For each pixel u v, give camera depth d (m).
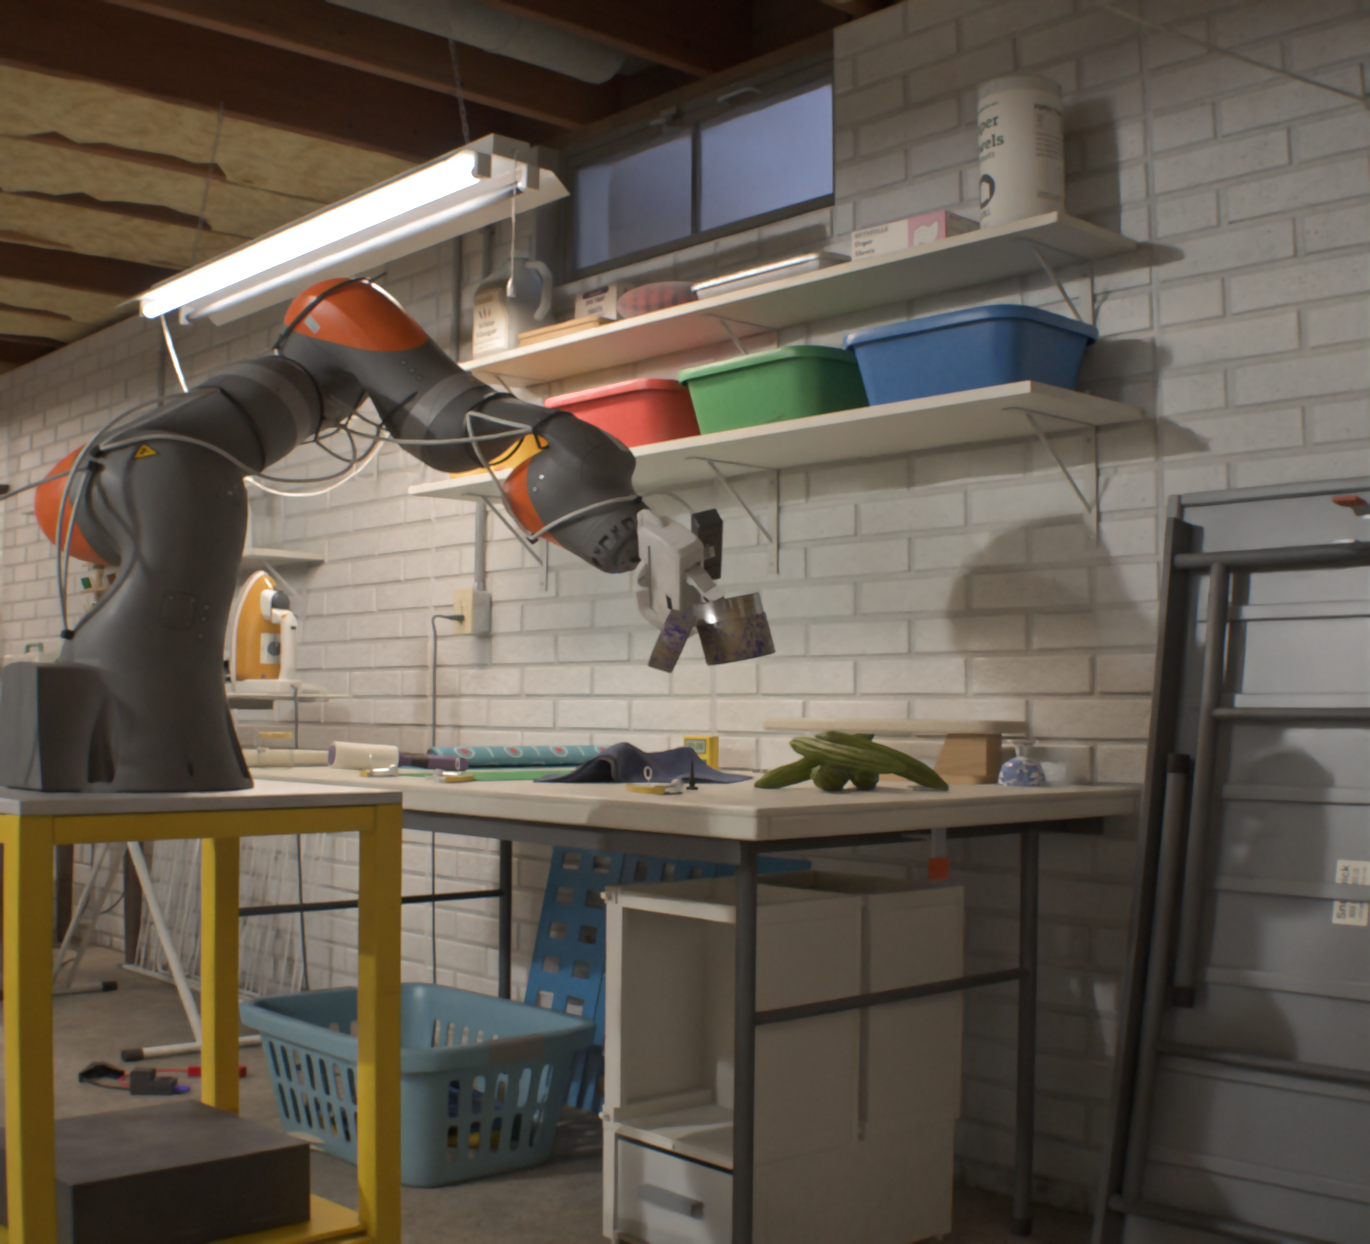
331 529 3.993
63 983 4.245
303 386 1.895
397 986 1.727
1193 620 2.190
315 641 4.025
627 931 2.232
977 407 2.263
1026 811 2.091
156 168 3.717
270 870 4.075
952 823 1.991
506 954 3.239
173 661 1.670
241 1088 3.112
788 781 2.202
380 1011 1.711
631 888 2.252
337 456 1.955
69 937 3.941
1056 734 2.418
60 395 5.382
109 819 1.511
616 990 2.228
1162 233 2.314
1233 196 2.229
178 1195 1.600
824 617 2.781
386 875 1.723
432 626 3.417
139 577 1.655
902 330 2.320
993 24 2.552
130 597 1.655
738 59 3.175
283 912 2.922
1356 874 1.945
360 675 3.860
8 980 1.454
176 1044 3.509
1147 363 2.327
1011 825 2.246
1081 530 2.401
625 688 3.148
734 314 2.774
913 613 2.638
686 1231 2.098
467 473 3.163
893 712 2.652
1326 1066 1.881
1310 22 2.142
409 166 3.683
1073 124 2.434
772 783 2.192
